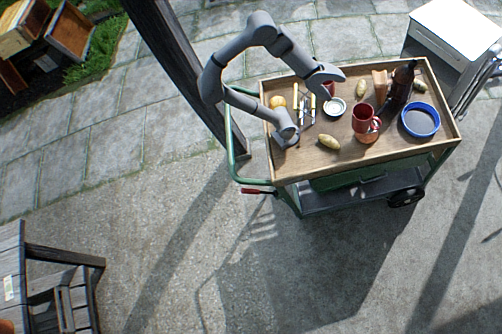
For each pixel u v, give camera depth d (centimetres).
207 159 163.2
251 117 181.2
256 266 153.8
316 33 219.9
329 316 157.3
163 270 133.9
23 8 77.8
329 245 170.9
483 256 197.2
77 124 133.3
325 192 159.6
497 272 196.2
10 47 79.3
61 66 135.5
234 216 158.6
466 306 182.3
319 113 111.6
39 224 103.7
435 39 140.1
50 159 117.9
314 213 151.7
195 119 168.1
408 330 167.4
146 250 133.3
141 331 117.2
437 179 206.2
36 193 107.1
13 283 46.9
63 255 85.0
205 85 56.0
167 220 143.5
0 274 44.1
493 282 193.0
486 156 225.2
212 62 53.6
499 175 222.9
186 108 168.1
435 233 192.8
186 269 139.3
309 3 229.4
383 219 185.9
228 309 140.7
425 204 197.5
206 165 161.9
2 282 43.8
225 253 150.2
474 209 206.9
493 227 206.7
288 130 93.0
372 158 107.2
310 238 168.8
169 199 147.5
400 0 262.0
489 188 216.3
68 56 128.5
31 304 73.4
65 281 89.6
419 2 268.7
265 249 158.6
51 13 106.5
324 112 112.4
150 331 119.5
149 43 68.5
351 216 180.6
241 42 54.3
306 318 153.1
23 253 54.2
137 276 126.5
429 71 130.0
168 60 79.6
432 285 180.8
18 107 109.2
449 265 188.3
